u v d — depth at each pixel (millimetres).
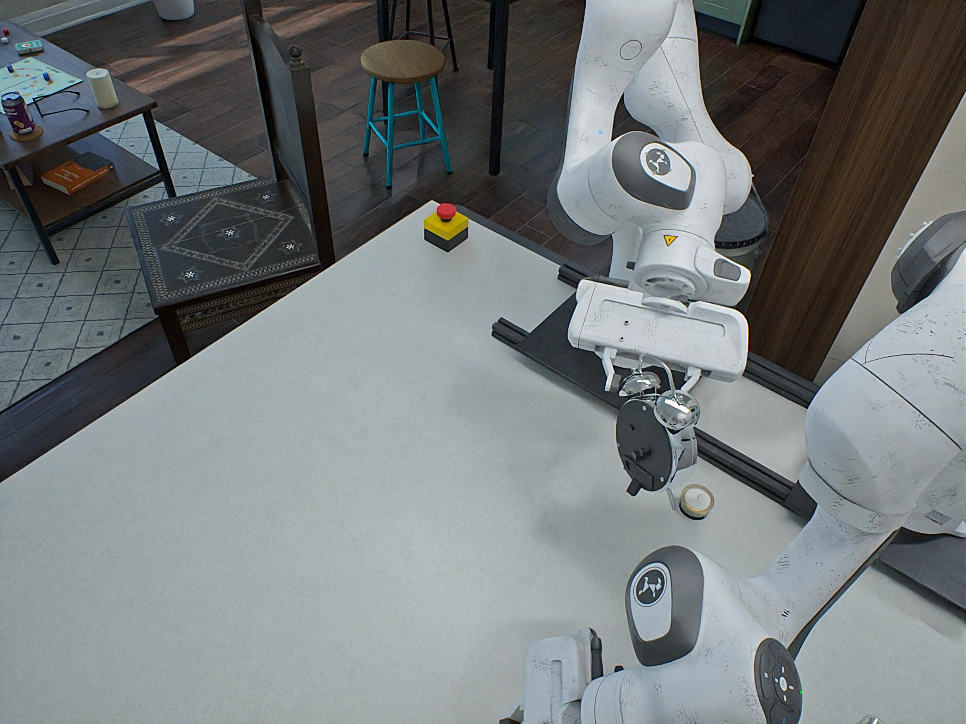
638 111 1116
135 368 2349
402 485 1189
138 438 1233
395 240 1616
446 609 1051
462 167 3195
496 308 1480
